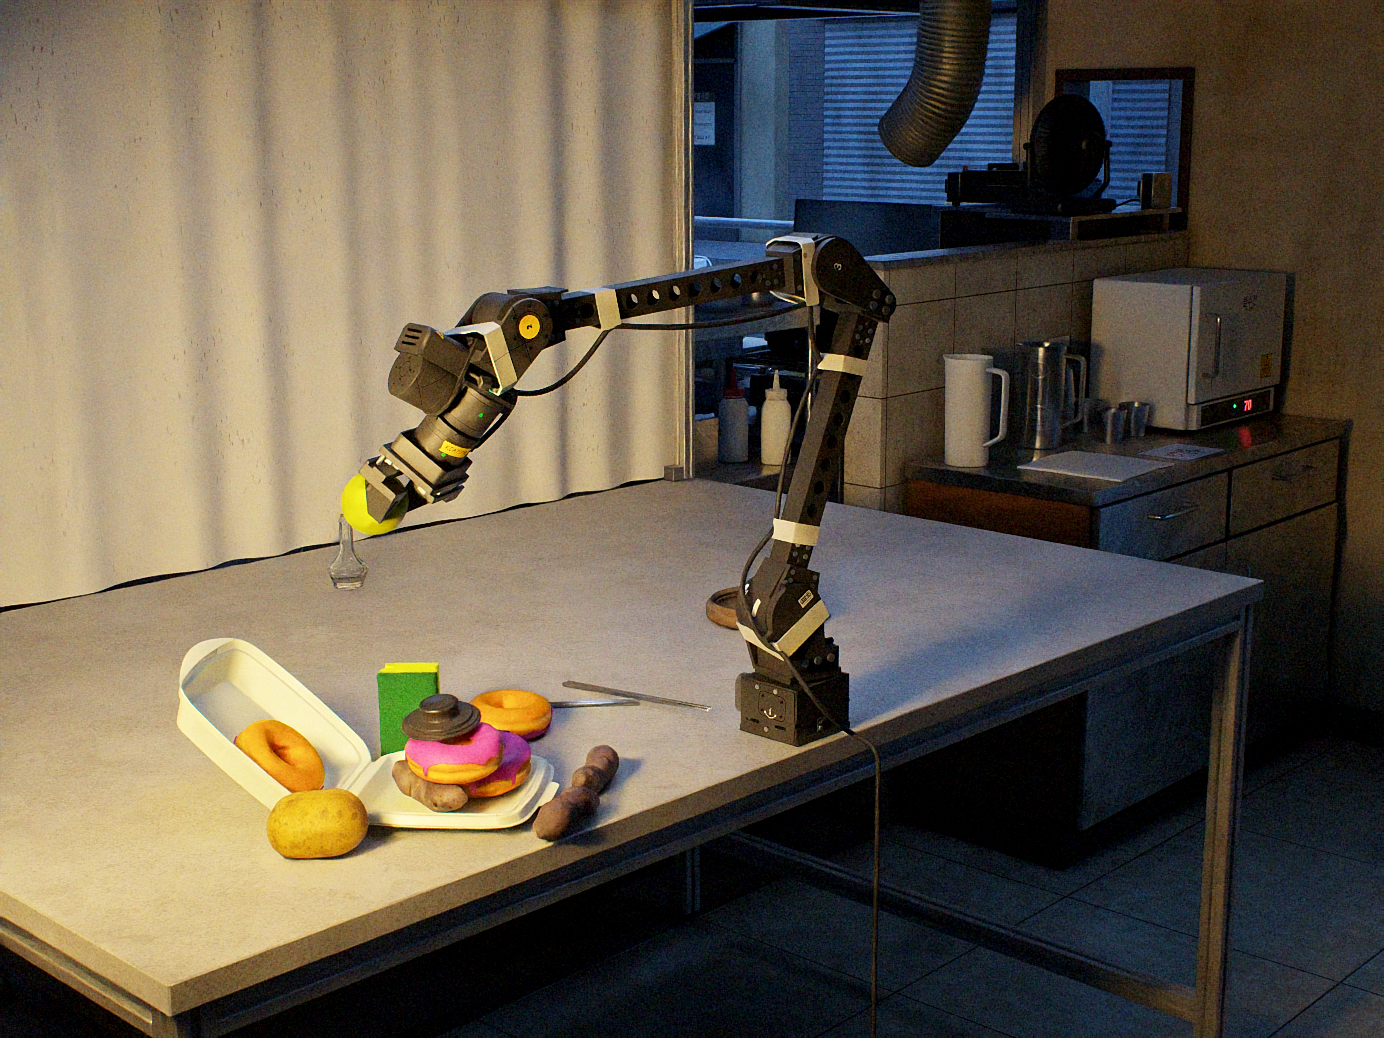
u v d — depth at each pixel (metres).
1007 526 4.111
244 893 1.784
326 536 3.199
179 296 2.926
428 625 2.697
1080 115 4.755
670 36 3.601
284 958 1.683
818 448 2.176
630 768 2.116
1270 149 4.912
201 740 1.940
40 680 2.445
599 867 1.983
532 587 2.907
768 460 4.231
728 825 2.112
